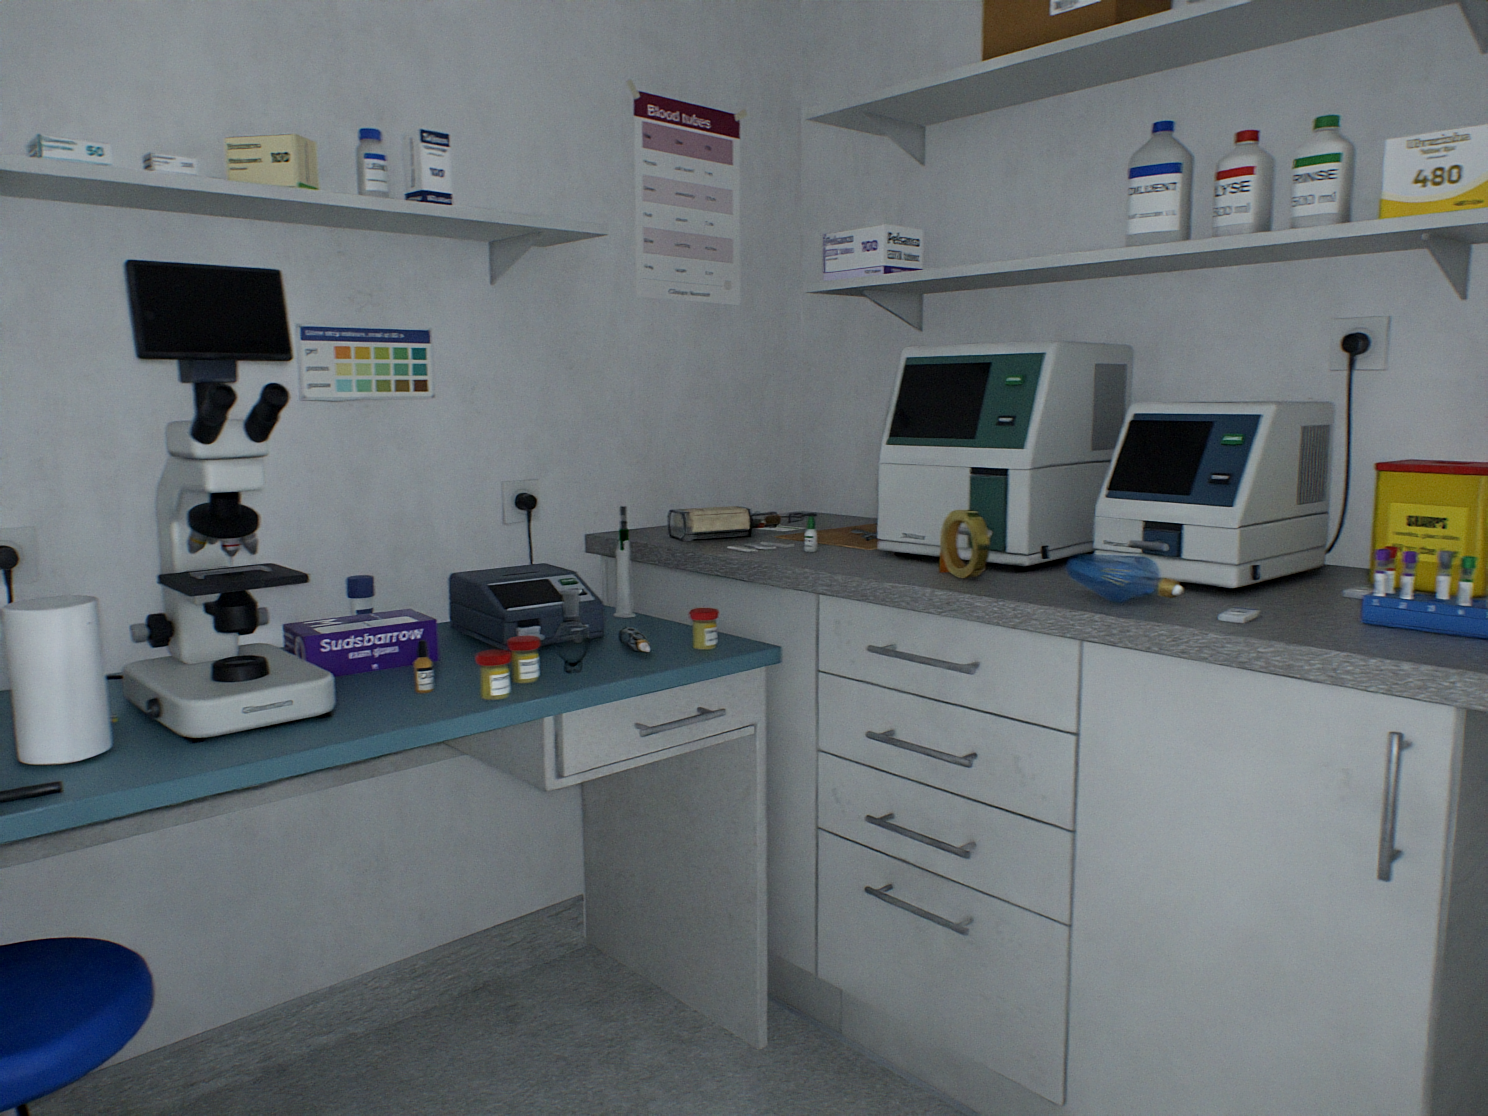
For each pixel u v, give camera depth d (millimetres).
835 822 1911
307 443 1923
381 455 2015
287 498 1910
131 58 1686
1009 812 1637
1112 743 1498
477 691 1624
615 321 2327
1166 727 1437
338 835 2033
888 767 1806
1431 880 1222
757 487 2648
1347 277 1779
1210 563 1586
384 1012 2128
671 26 2346
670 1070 1966
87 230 1670
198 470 1412
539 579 1941
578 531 2318
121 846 1789
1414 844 1231
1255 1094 1398
